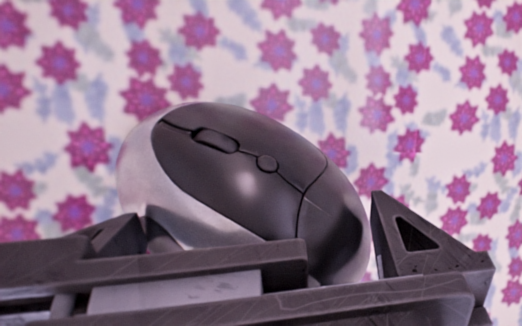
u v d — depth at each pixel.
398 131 0.230
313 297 0.112
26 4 0.162
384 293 0.114
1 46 0.161
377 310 0.113
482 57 0.239
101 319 0.105
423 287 0.116
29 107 0.169
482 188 0.256
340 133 0.218
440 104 0.235
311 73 0.207
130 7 0.175
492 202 0.261
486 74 0.242
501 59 0.244
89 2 0.169
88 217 0.185
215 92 0.194
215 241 0.155
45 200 0.177
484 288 0.160
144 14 0.178
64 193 0.180
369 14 0.212
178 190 0.157
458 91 0.238
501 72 0.245
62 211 0.181
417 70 0.227
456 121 0.241
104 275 0.114
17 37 0.163
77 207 0.182
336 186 0.177
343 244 0.172
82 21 0.170
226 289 0.116
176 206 0.157
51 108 0.172
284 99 0.205
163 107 0.187
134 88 0.182
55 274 0.113
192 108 0.173
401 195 0.238
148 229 0.173
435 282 0.117
